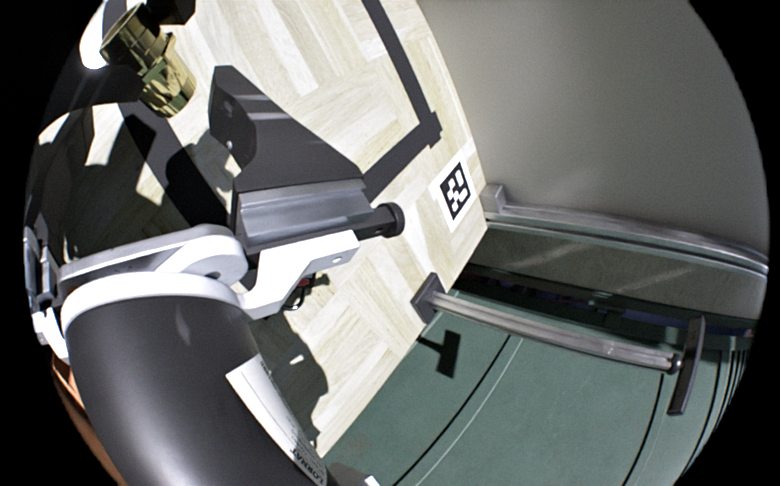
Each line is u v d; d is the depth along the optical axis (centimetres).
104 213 12.4
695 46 8.6
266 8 18.7
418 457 46.3
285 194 7.3
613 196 35.7
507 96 37.0
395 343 39.4
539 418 45.1
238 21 17.2
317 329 29.4
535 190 46.0
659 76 18.2
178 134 16.6
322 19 23.3
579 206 41.8
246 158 9.3
